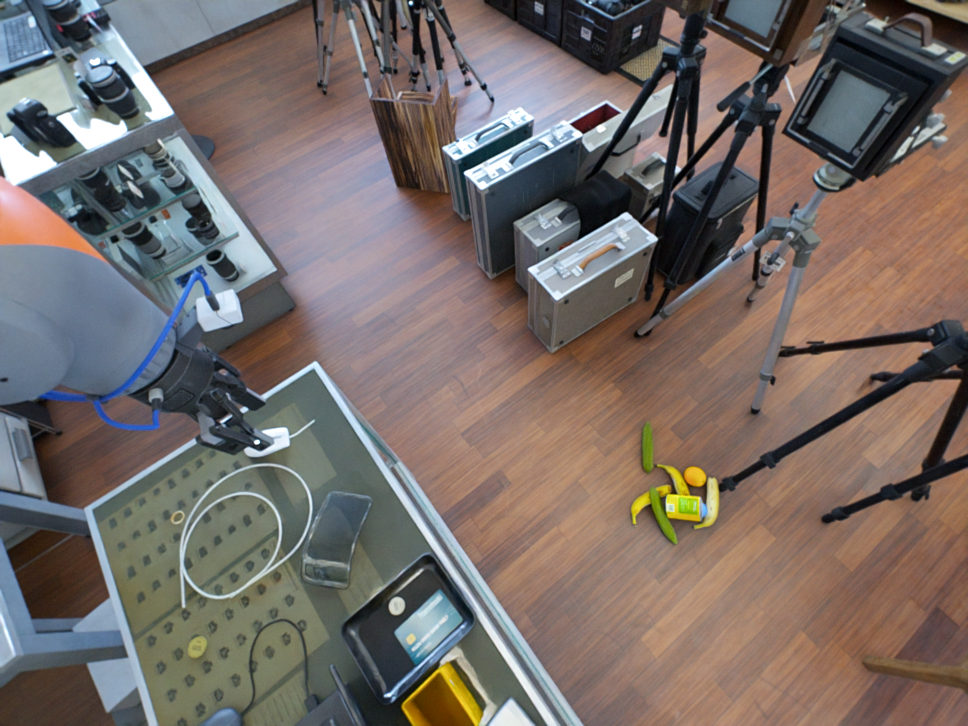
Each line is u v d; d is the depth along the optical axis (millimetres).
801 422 1699
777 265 1361
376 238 2279
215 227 1683
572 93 2706
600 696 1361
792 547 1509
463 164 2017
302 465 799
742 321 1915
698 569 1498
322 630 679
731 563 1500
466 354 1935
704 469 1645
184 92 3001
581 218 1748
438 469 1714
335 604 694
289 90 2926
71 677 1482
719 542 1531
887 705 1304
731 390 1777
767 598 1447
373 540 733
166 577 729
